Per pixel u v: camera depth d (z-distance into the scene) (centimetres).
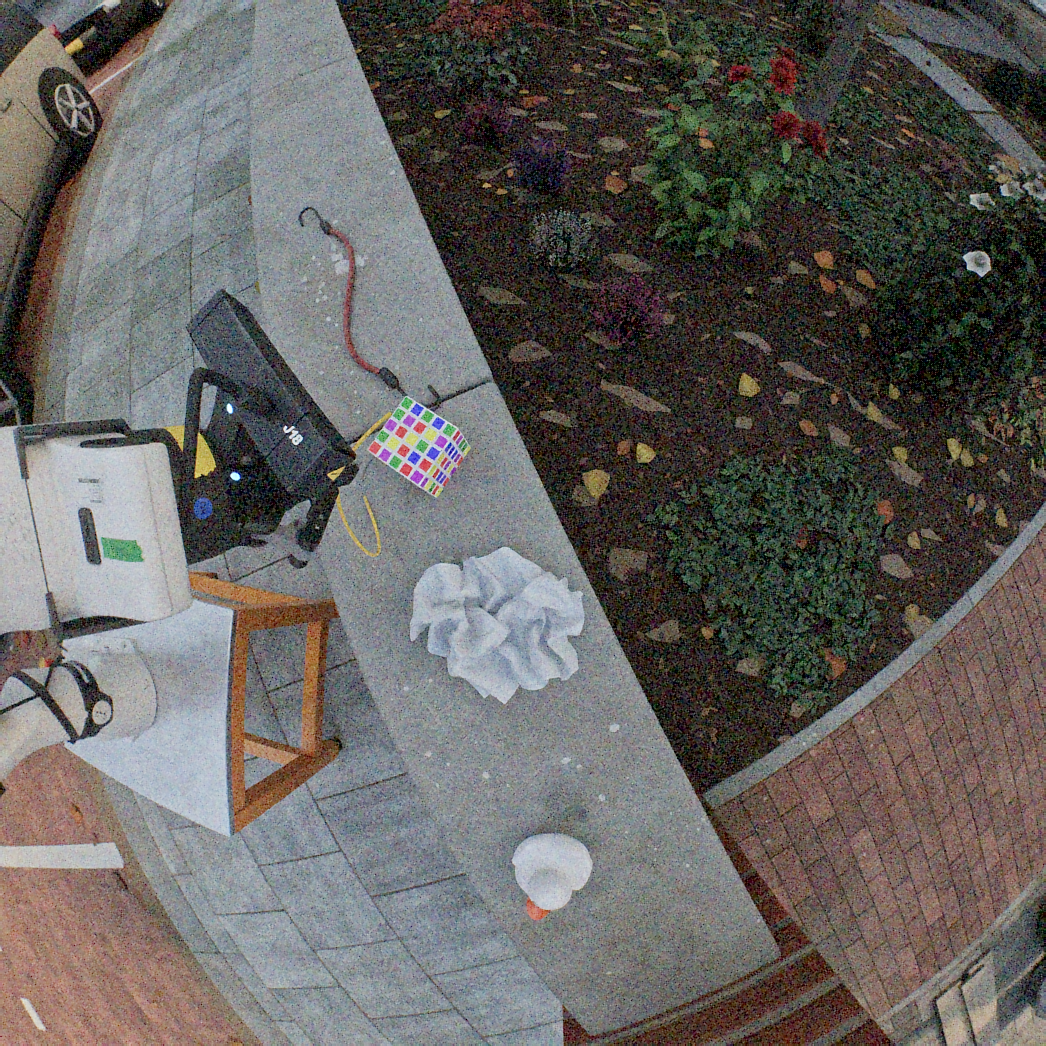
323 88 64.7
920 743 88.0
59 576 10.2
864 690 93.0
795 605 99.6
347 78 65.5
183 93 163.0
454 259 124.9
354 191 55.7
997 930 62.0
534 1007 64.3
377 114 61.5
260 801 52.9
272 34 74.8
